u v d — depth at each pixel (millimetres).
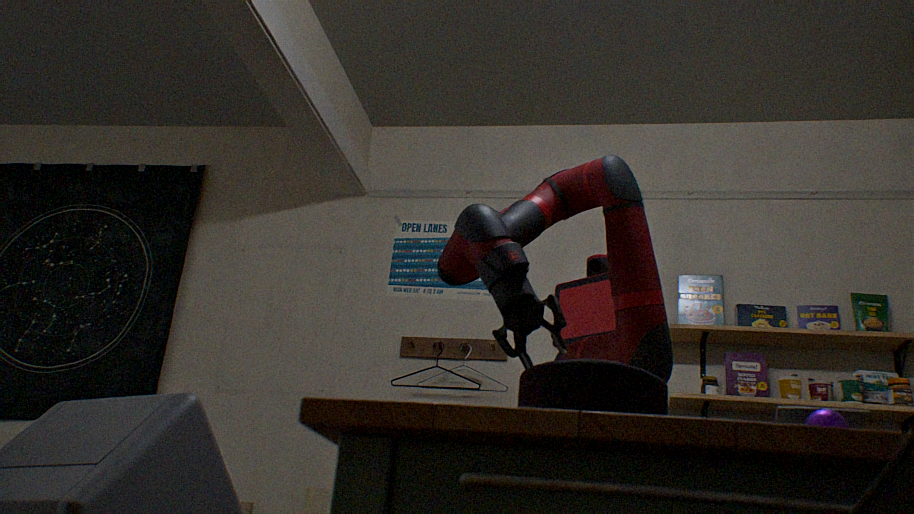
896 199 4127
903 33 3681
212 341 4425
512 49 3951
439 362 4204
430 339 4229
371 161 4626
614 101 4278
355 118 4401
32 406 4435
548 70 4079
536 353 4144
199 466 1618
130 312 4515
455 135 4599
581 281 2312
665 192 4291
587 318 2263
